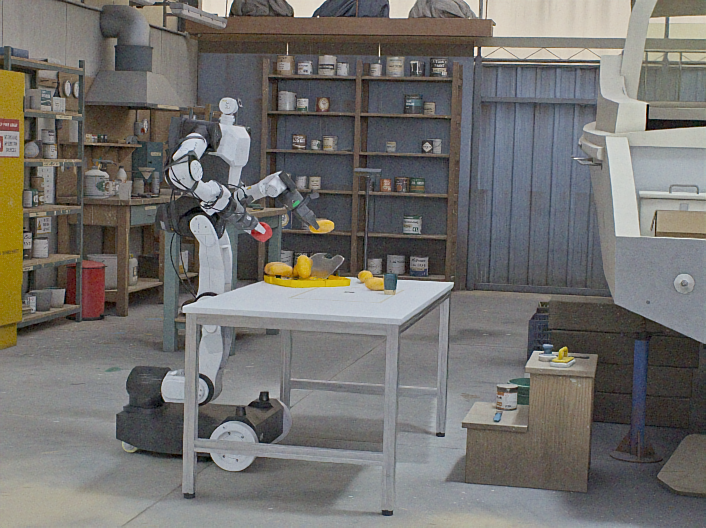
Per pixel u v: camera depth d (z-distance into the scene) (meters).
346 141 12.969
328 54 12.942
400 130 12.848
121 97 10.451
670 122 8.708
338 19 12.468
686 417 6.411
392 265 12.668
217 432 5.279
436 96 12.749
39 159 8.882
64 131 10.153
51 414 6.304
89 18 10.575
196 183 5.061
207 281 5.490
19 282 8.363
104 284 9.886
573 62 12.555
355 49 12.882
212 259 5.459
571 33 12.713
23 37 9.457
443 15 12.398
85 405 6.551
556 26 12.740
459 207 12.783
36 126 9.627
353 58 12.893
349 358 8.342
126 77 10.637
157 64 12.122
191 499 4.841
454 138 12.341
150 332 9.252
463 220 12.784
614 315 6.472
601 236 5.961
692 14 8.663
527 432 5.147
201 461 5.440
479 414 5.338
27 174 9.623
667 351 6.431
